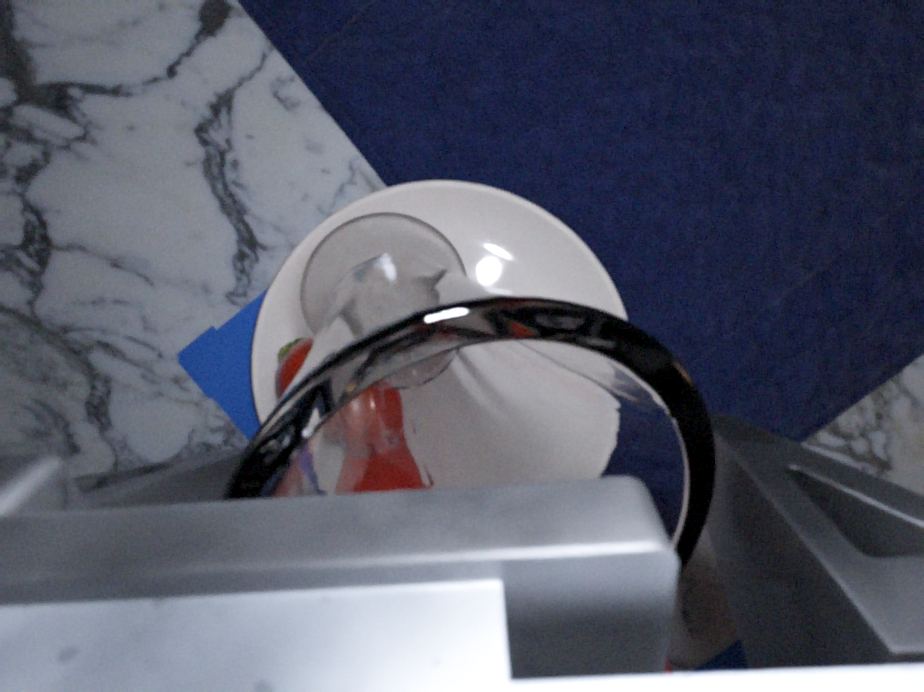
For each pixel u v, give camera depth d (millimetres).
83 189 280
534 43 266
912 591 55
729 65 267
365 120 271
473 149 272
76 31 270
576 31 265
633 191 275
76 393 294
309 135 276
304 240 258
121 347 290
